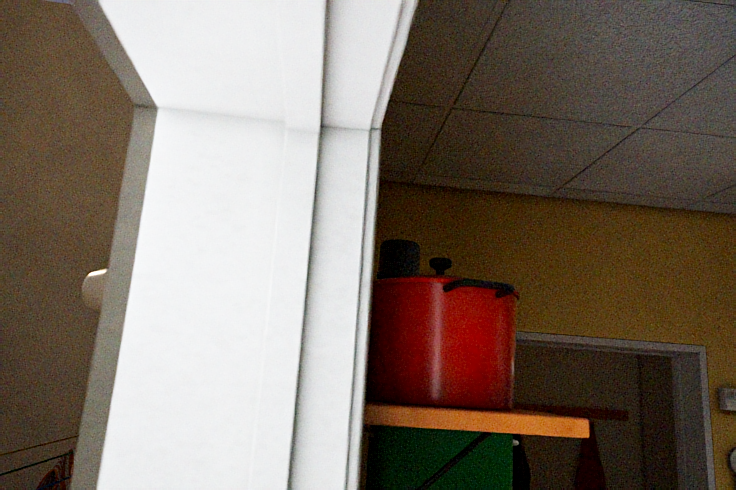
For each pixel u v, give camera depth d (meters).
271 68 0.433
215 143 0.510
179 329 0.474
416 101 1.812
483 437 0.725
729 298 2.596
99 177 2.397
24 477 2.139
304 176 0.500
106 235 2.351
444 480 1.688
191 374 0.468
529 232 2.557
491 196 2.573
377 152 0.532
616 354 4.665
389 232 2.486
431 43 1.493
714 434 2.459
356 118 0.505
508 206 2.572
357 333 0.495
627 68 1.554
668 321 2.542
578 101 1.740
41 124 2.417
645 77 1.592
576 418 0.648
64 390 2.214
